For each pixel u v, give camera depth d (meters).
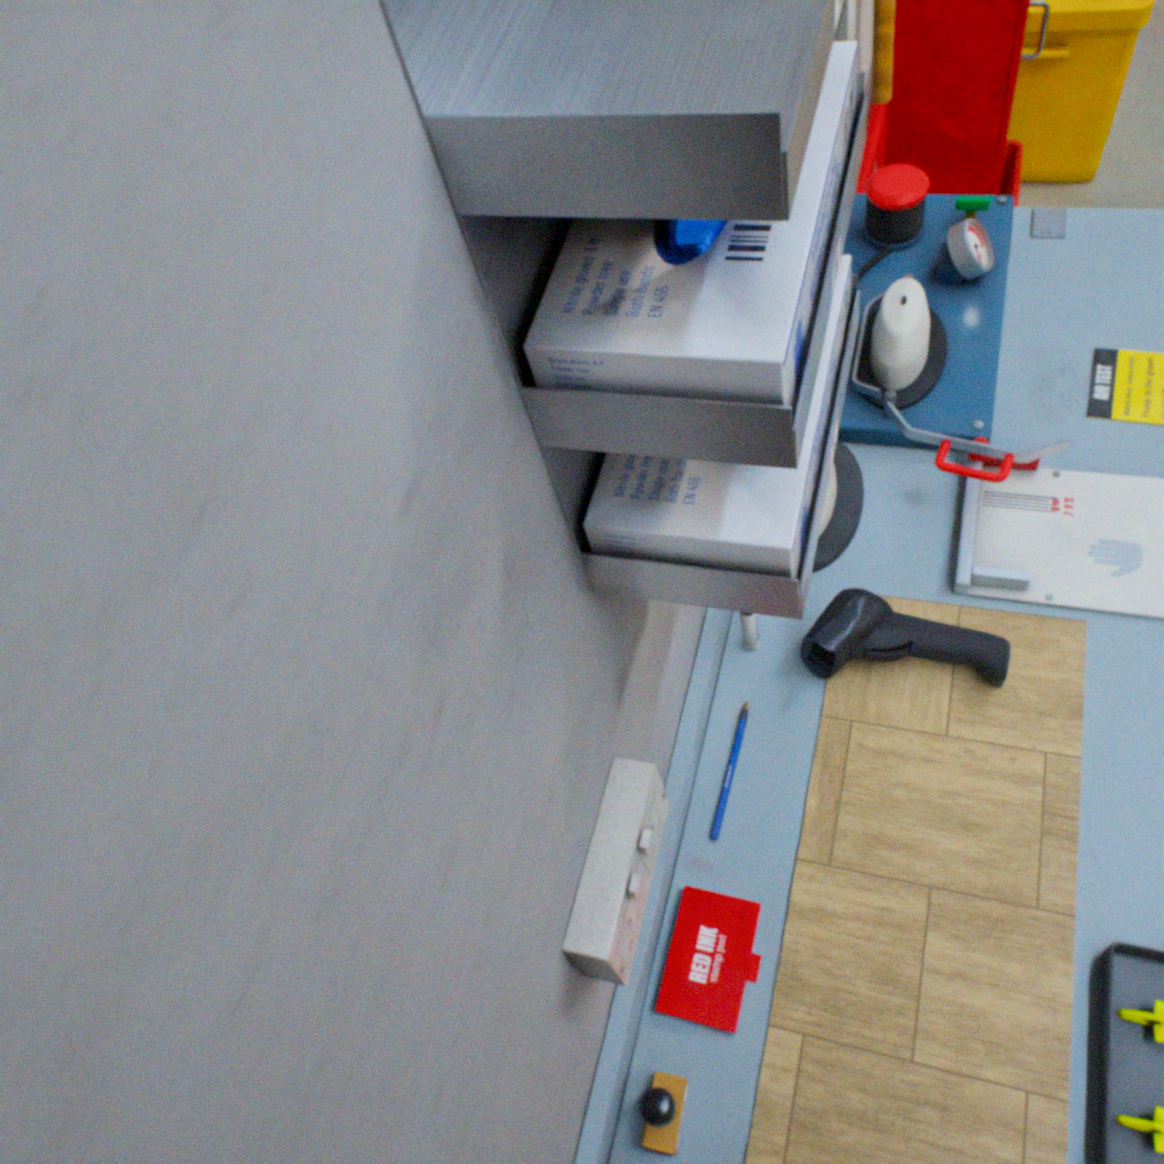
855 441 1.182
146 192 0.262
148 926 0.299
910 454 1.165
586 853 0.745
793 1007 0.884
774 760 1.007
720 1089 0.865
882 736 0.995
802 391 0.494
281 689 0.348
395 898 0.453
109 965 0.286
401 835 0.451
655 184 0.385
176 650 0.295
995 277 1.239
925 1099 0.829
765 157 0.363
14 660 0.242
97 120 0.245
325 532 0.362
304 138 0.322
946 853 0.926
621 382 0.497
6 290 0.227
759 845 0.966
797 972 0.898
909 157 2.171
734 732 1.030
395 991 0.465
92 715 0.268
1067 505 1.084
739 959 0.902
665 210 0.394
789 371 0.479
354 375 0.367
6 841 0.246
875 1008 0.871
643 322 0.486
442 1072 0.532
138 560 0.276
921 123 2.099
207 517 0.301
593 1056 0.845
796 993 0.889
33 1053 0.263
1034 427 1.151
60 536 0.250
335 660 0.379
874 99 1.623
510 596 0.538
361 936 0.427
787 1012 0.883
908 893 0.914
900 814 0.952
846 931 0.908
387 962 0.454
